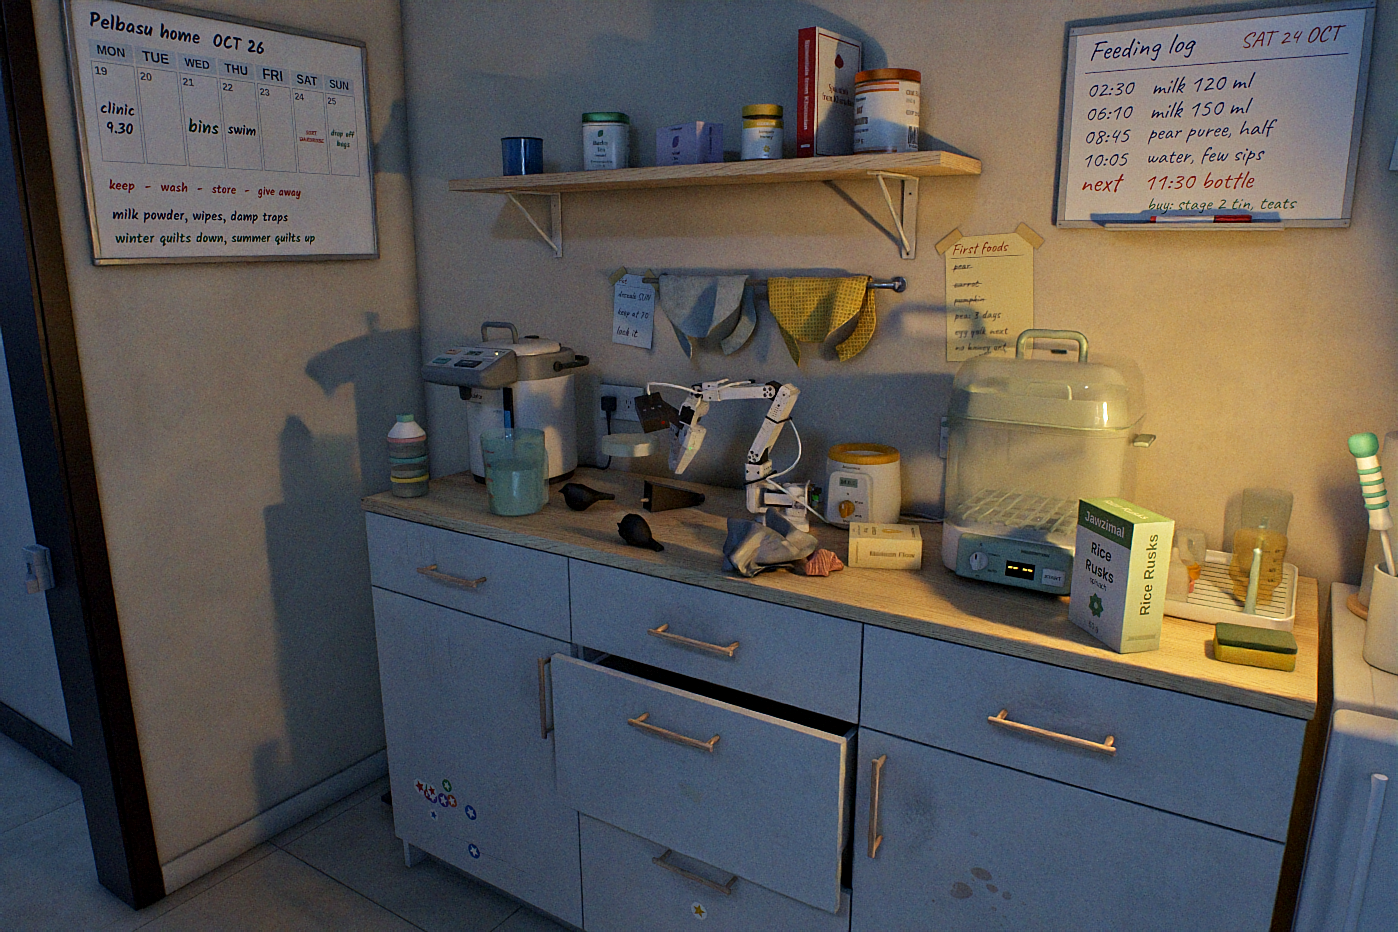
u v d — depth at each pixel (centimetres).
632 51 187.0
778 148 159.4
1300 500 138.8
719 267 185.8
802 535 143.1
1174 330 143.8
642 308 197.7
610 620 155.6
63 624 181.7
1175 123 137.3
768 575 141.2
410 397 236.5
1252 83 131.0
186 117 180.1
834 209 170.3
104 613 178.5
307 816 223.8
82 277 169.2
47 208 161.8
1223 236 137.7
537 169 191.5
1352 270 129.7
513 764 176.4
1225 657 110.1
